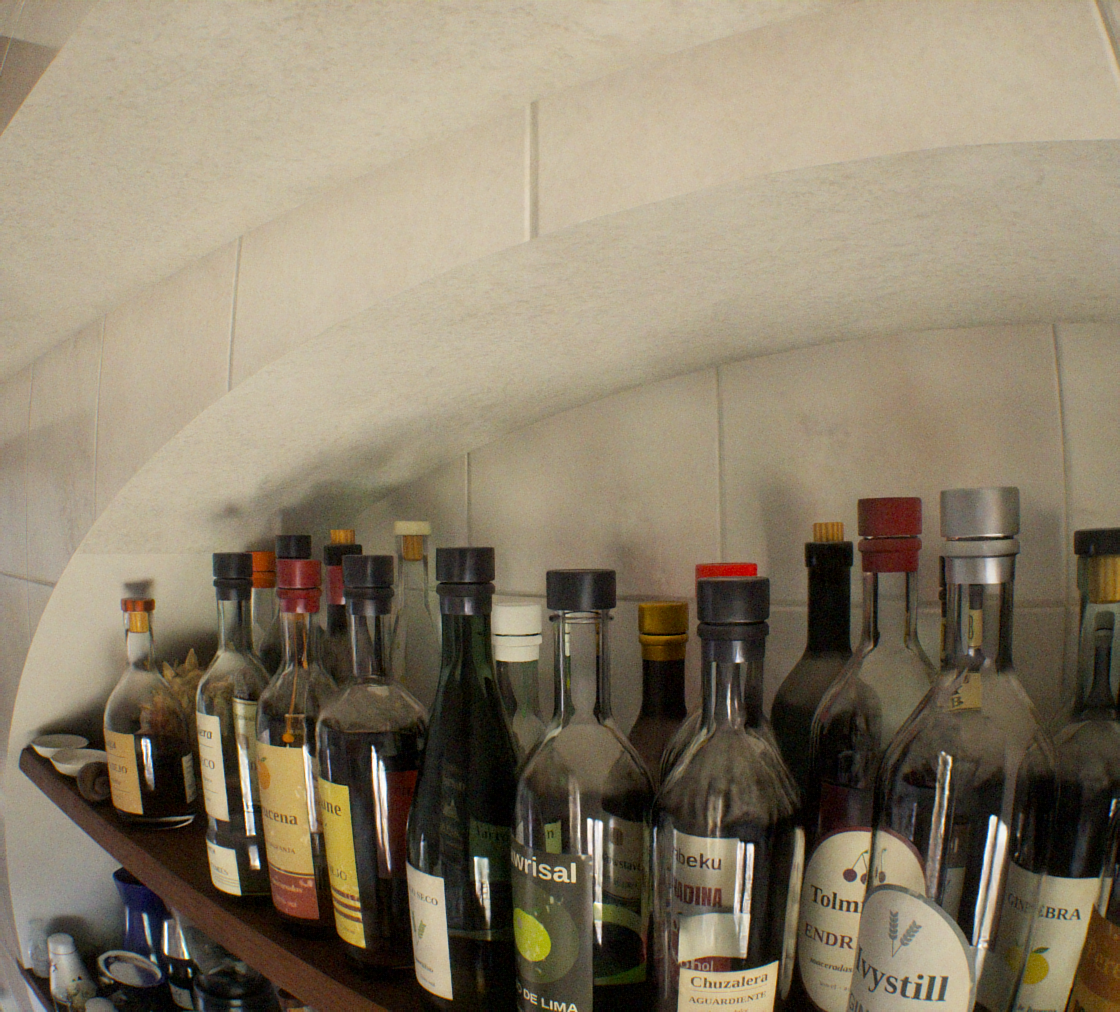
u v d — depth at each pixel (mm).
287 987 511
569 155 345
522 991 393
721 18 285
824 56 273
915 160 261
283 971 511
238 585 617
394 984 479
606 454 683
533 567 725
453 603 463
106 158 370
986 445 497
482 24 291
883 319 498
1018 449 484
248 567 626
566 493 706
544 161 354
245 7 260
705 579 374
